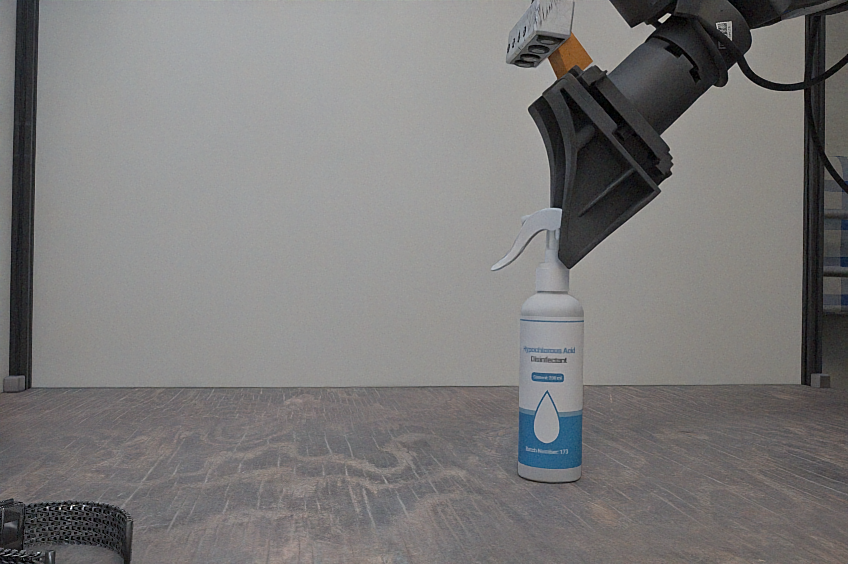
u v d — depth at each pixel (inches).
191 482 20.52
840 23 65.75
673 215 42.12
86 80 37.65
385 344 39.79
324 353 39.33
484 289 40.56
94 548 15.37
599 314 41.48
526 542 16.19
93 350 37.68
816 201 42.72
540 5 19.69
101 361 37.73
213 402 33.91
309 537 16.29
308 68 39.24
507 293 40.74
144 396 35.27
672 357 42.09
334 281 39.41
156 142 38.13
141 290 38.02
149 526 16.81
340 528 16.92
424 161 40.10
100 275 37.73
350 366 39.52
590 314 41.41
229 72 38.66
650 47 21.17
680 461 23.86
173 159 38.25
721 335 42.52
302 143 39.19
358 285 39.59
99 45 37.74
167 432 27.13
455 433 27.82
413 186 40.02
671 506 18.96
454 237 40.33
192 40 38.40
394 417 30.91
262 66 38.90
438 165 40.21
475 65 40.51
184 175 38.33
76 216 37.57
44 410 31.09
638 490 20.42
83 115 37.63
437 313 40.19
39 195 37.32
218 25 38.58
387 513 18.08
